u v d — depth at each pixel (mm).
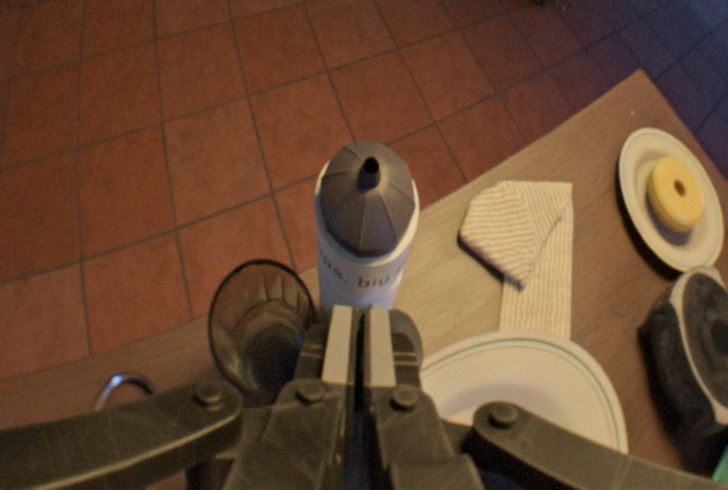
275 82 1353
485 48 1793
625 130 610
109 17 1238
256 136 1206
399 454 53
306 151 1237
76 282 717
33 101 920
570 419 315
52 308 644
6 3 1048
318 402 60
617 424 310
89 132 969
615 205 515
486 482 56
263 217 1058
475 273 409
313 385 63
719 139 1879
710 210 528
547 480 50
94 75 1083
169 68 1224
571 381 334
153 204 944
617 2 2382
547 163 529
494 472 56
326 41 1543
